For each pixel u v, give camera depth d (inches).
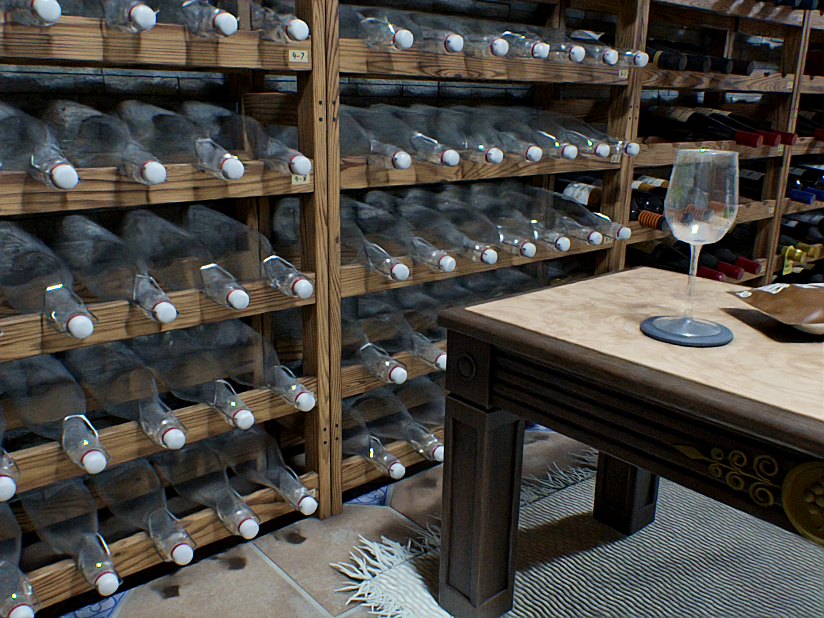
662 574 40.81
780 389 24.75
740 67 64.61
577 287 37.87
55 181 29.37
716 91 79.61
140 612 37.57
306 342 43.78
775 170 77.49
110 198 33.57
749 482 24.28
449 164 42.90
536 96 63.81
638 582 40.09
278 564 41.64
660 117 74.18
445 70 44.76
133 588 39.46
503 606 37.07
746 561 42.10
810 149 80.71
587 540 43.85
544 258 54.82
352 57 40.30
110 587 34.54
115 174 33.49
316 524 45.60
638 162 60.03
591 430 29.10
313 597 38.95
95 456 32.81
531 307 34.04
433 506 47.87
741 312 33.85
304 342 43.95
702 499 48.64
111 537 43.88
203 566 41.34
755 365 26.99
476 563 35.13
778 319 29.52
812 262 106.88
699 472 25.62
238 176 34.37
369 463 47.68
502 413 33.68
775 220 78.57
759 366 26.89
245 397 40.54
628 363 27.30
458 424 34.81
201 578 40.31
